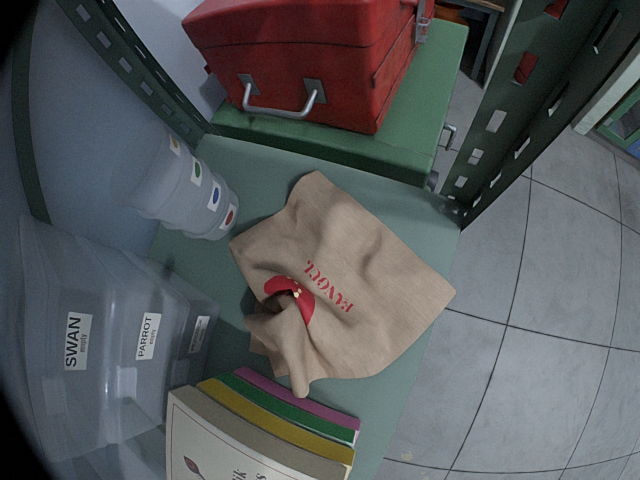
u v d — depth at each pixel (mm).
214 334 244
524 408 658
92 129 142
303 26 167
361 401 227
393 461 617
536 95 119
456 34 396
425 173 305
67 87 81
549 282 790
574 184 906
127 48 131
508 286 791
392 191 294
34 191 69
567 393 659
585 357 696
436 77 353
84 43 75
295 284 210
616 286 771
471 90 1046
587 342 714
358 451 208
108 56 112
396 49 242
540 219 860
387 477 594
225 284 263
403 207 289
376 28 168
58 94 73
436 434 648
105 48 102
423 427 657
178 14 184
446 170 916
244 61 224
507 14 715
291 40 185
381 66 219
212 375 229
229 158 313
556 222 856
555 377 684
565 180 911
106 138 168
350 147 313
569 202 881
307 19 159
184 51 233
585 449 559
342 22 158
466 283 798
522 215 864
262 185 299
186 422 107
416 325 244
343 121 302
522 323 752
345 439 165
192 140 310
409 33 278
